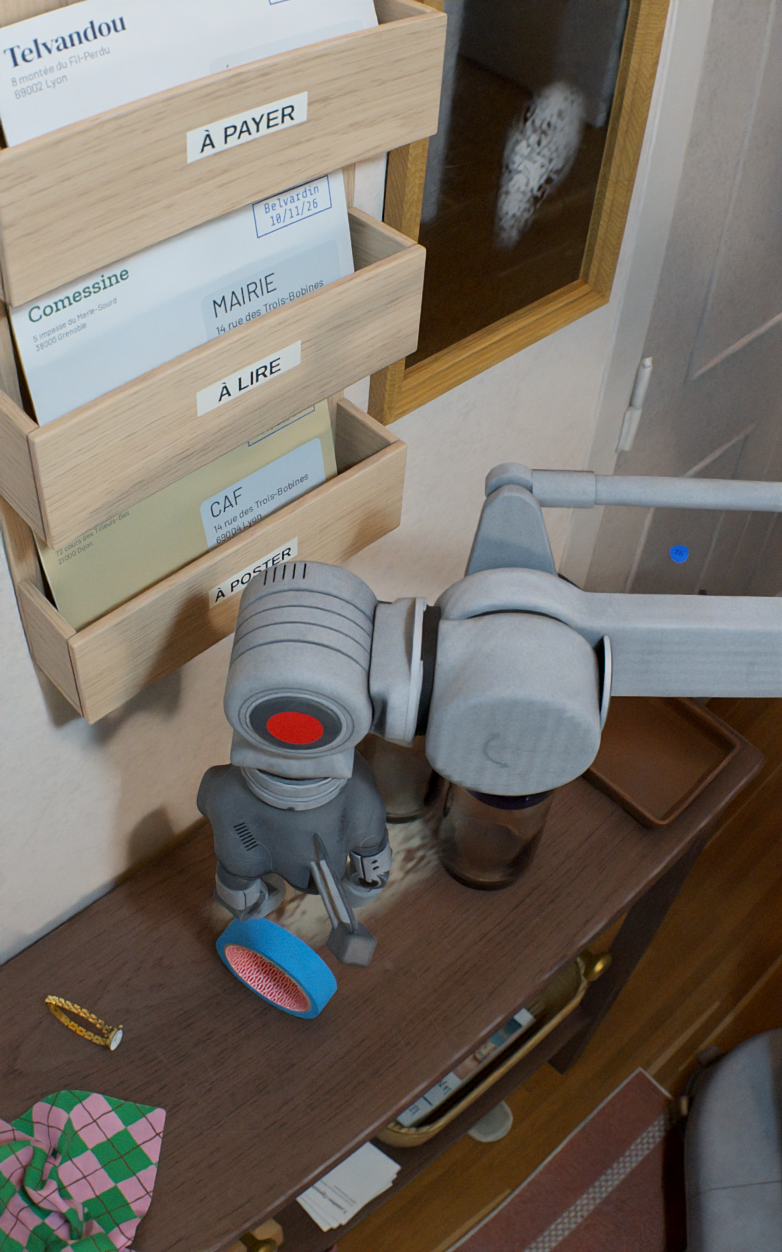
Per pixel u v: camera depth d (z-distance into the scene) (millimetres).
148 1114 841
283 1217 1329
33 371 582
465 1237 1524
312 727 552
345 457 831
